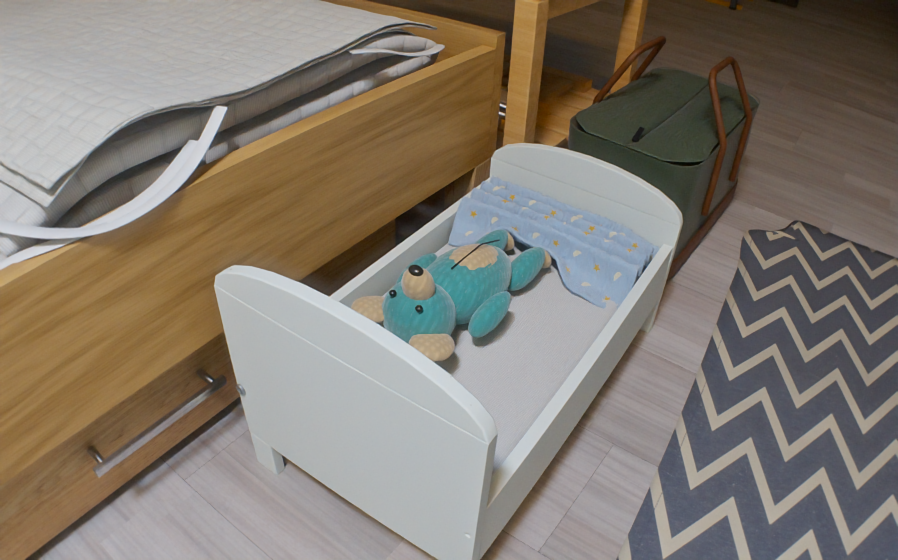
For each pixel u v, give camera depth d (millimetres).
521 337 775
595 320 805
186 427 762
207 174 616
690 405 868
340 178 780
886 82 2191
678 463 788
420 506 581
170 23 837
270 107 705
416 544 629
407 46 870
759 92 1920
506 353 753
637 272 824
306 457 675
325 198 772
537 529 715
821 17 2990
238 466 765
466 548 573
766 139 1623
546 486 763
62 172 494
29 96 595
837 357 950
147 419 701
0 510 561
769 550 681
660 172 963
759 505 733
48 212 524
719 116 1000
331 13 848
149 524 686
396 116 823
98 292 552
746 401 875
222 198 638
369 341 495
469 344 762
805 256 1178
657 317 1024
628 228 925
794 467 779
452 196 1105
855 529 696
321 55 726
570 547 696
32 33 817
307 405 611
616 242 877
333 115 733
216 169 625
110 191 578
